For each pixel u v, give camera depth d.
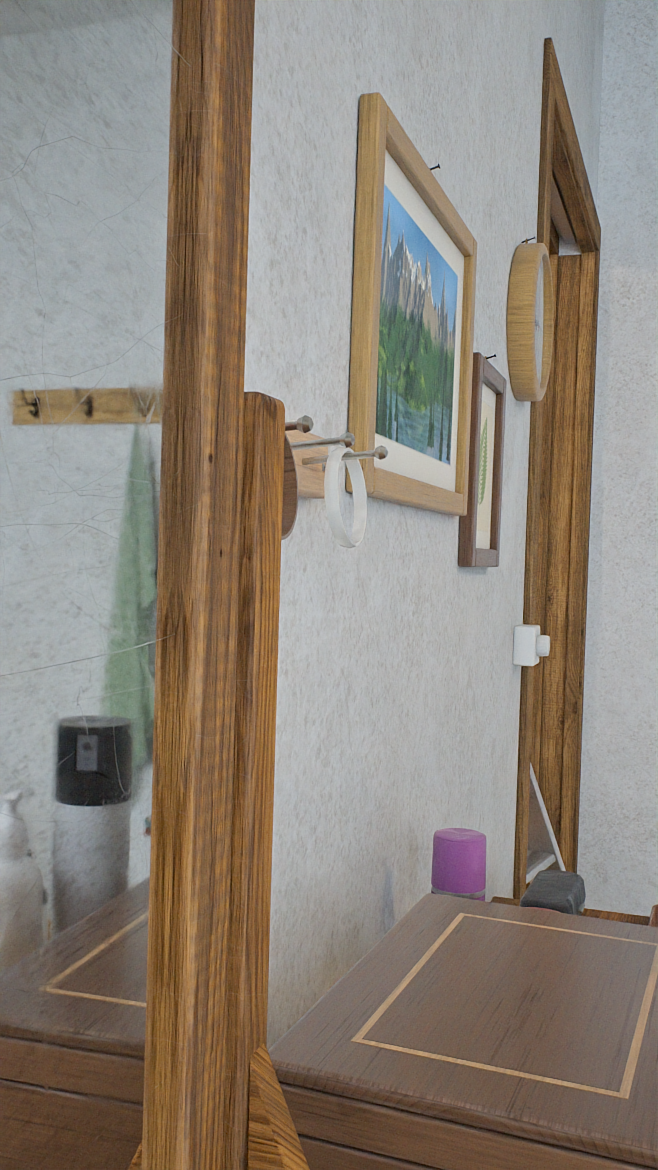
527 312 1.566
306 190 0.766
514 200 1.609
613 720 2.863
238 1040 0.394
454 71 1.197
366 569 0.945
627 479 2.841
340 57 0.826
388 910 1.062
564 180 2.290
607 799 2.871
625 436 2.841
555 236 2.772
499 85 1.458
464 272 1.238
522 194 1.678
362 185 0.865
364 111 0.864
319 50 0.781
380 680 1.002
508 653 1.721
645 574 2.830
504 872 1.768
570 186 2.325
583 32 2.394
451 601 1.290
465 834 1.027
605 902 2.877
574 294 2.835
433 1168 0.450
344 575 0.885
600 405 2.861
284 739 0.766
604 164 2.848
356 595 0.920
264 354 0.704
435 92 1.118
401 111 0.996
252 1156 0.398
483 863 1.017
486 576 1.507
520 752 1.858
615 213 2.841
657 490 2.817
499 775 1.681
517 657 1.755
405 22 0.998
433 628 1.204
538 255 1.597
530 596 1.848
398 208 0.964
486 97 1.376
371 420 0.875
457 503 1.210
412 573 1.103
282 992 0.782
